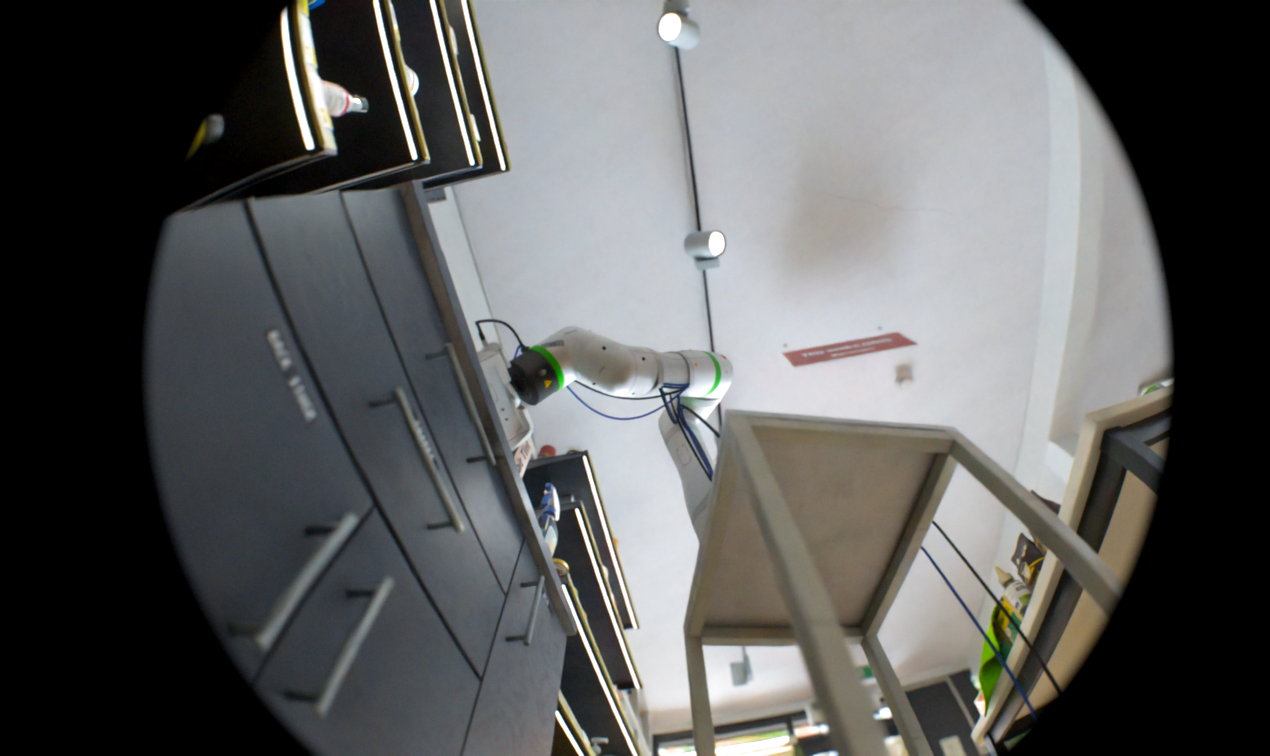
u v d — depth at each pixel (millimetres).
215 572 242
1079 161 1846
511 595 700
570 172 2020
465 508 615
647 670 3380
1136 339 2451
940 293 2300
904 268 2243
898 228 2164
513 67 1839
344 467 398
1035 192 2102
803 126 1976
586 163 2008
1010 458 2742
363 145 751
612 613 1597
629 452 2600
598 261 2178
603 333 2318
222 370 284
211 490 257
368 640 374
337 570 360
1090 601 762
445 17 889
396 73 689
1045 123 1966
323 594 337
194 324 263
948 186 2089
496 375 806
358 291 463
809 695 3630
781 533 404
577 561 1526
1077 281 2077
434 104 986
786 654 3376
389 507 452
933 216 2145
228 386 287
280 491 319
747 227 2142
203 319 271
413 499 498
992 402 2571
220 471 268
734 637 764
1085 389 2571
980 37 1816
